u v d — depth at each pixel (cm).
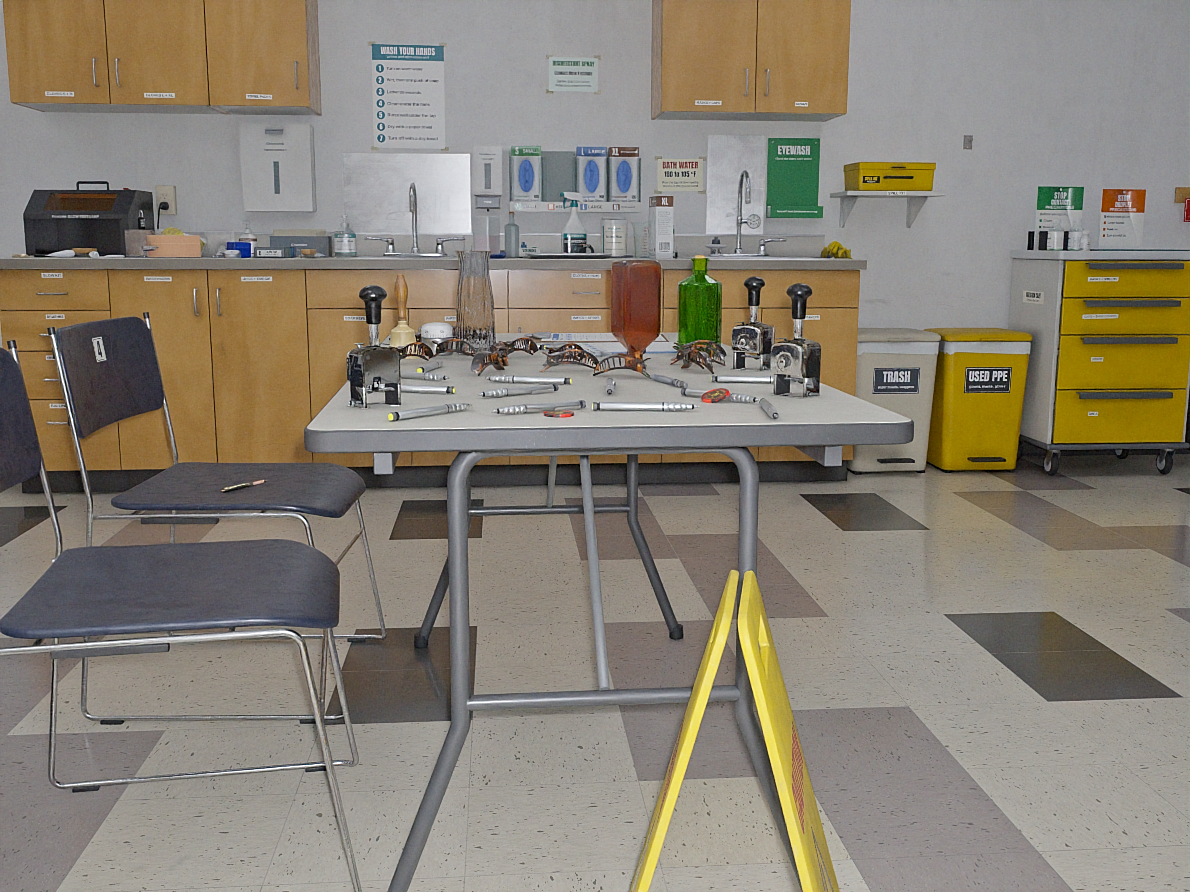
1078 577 347.9
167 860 187.1
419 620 306.4
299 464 277.8
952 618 309.4
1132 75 521.7
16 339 441.9
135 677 265.7
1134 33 518.6
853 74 510.9
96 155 489.3
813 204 518.5
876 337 488.9
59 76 452.2
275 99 460.5
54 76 452.0
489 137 502.0
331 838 194.2
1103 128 524.6
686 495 459.4
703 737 234.3
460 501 158.5
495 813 202.9
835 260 460.7
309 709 247.8
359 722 241.1
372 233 502.5
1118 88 522.1
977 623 305.4
